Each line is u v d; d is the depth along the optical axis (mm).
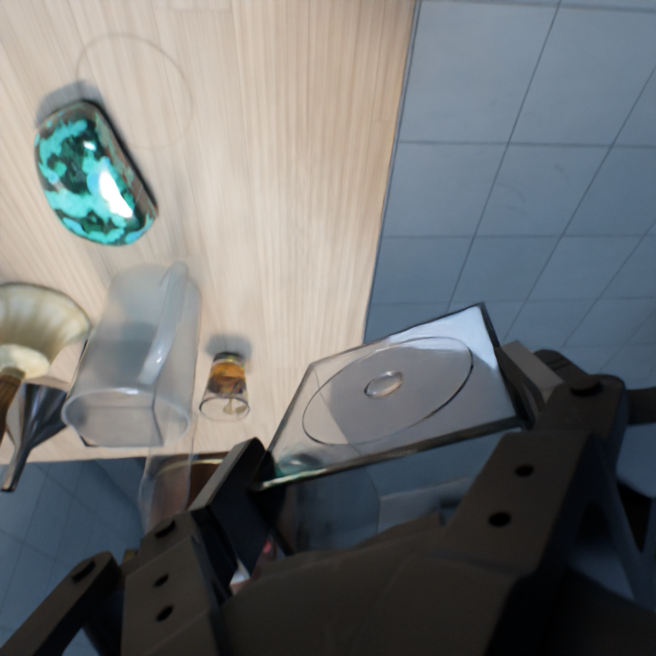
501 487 54
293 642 53
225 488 109
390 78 264
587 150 1281
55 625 77
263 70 254
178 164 293
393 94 271
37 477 960
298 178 310
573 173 1338
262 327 431
